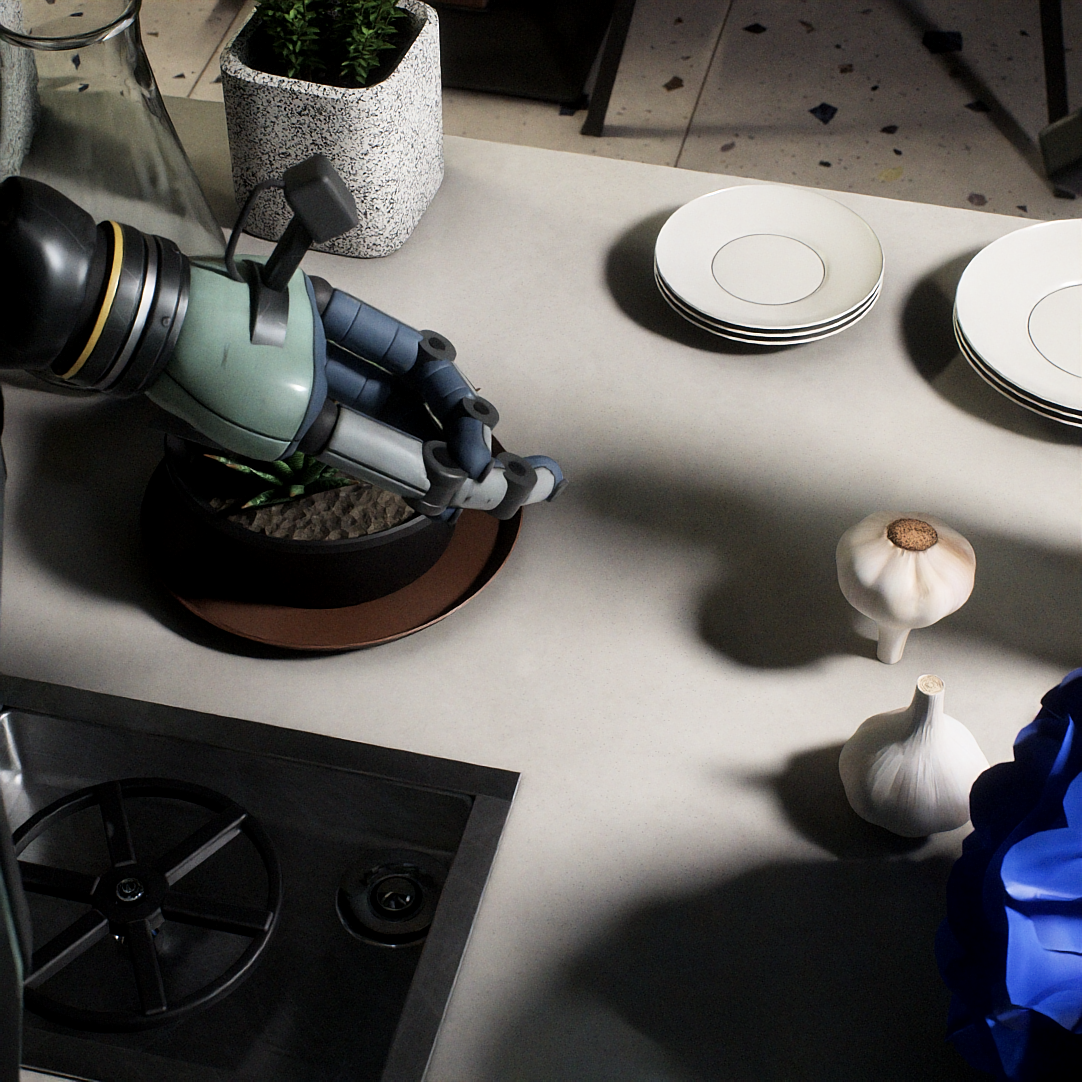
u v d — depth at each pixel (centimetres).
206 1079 90.7
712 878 97.4
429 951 94.7
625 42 299.6
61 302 82.8
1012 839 78.1
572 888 97.1
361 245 125.1
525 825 99.4
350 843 103.9
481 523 111.5
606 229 127.5
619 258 125.7
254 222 126.5
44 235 82.3
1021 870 77.3
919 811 96.2
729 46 298.9
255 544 103.3
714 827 99.3
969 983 79.8
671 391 118.3
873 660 105.7
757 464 114.6
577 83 290.0
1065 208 275.2
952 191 277.6
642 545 110.8
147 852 103.7
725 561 110.1
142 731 103.0
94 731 103.6
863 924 95.8
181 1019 94.5
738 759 101.8
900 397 117.9
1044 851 77.1
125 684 105.0
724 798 100.3
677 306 120.8
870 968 94.3
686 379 118.9
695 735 102.8
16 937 61.8
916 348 120.5
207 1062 96.3
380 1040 97.0
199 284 86.0
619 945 95.2
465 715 103.6
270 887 98.3
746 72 294.9
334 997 98.4
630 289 123.9
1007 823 79.4
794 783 100.9
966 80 293.3
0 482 75.6
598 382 118.8
